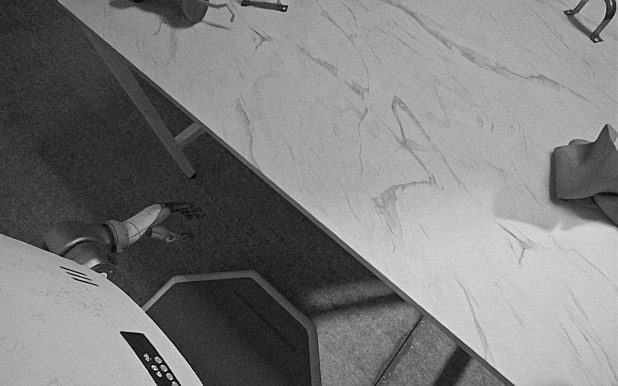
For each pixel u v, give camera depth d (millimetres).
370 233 409
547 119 487
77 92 1494
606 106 498
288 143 469
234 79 524
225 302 844
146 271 1134
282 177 445
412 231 410
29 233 1196
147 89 1502
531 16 590
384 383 985
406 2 608
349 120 487
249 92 512
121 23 583
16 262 212
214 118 489
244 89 514
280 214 1227
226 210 1235
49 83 1519
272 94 510
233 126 483
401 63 539
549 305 371
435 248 401
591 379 339
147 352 254
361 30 574
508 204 426
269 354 791
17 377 133
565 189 409
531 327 361
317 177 445
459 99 505
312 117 490
